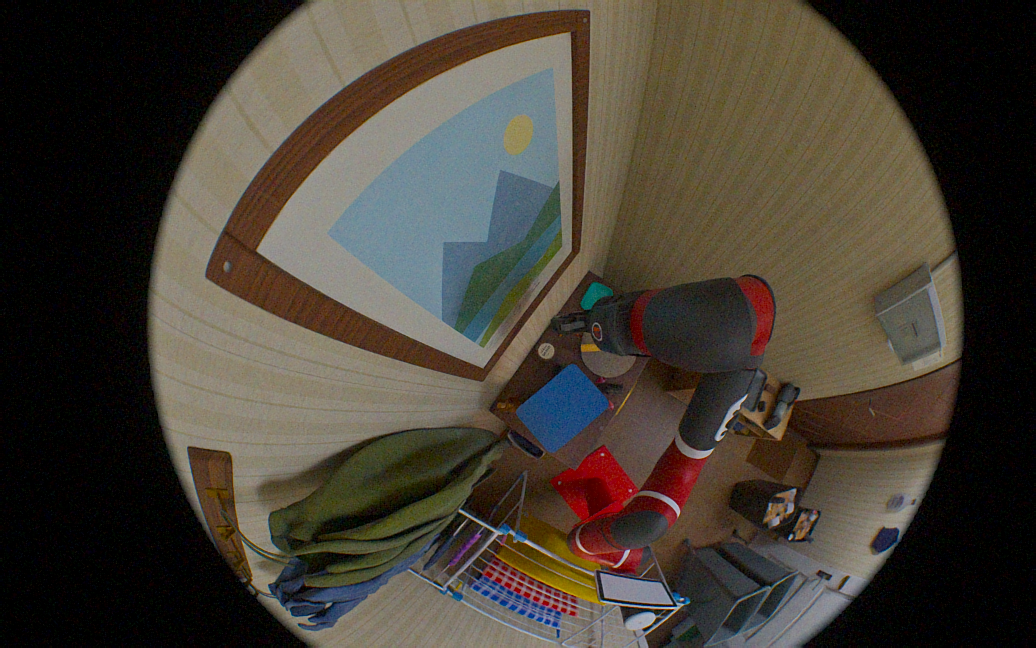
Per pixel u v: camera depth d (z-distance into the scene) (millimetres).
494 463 1557
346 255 162
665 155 596
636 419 1607
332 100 67
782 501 830
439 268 285
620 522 375
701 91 352
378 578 222
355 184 133
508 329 611
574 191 467
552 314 961
